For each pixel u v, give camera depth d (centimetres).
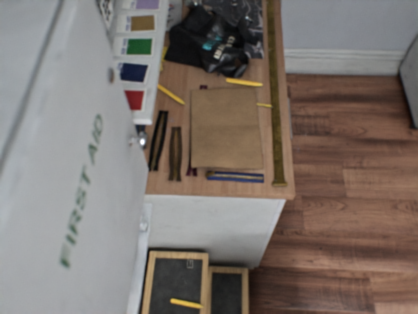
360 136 220.9
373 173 208.5
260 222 121.6
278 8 142.0
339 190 203.1
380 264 183.2
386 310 172.8
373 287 177.8
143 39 91.7
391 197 201.2
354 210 197.3
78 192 41.3
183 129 113.8
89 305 46.7
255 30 135.7
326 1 201.2
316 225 192.9
